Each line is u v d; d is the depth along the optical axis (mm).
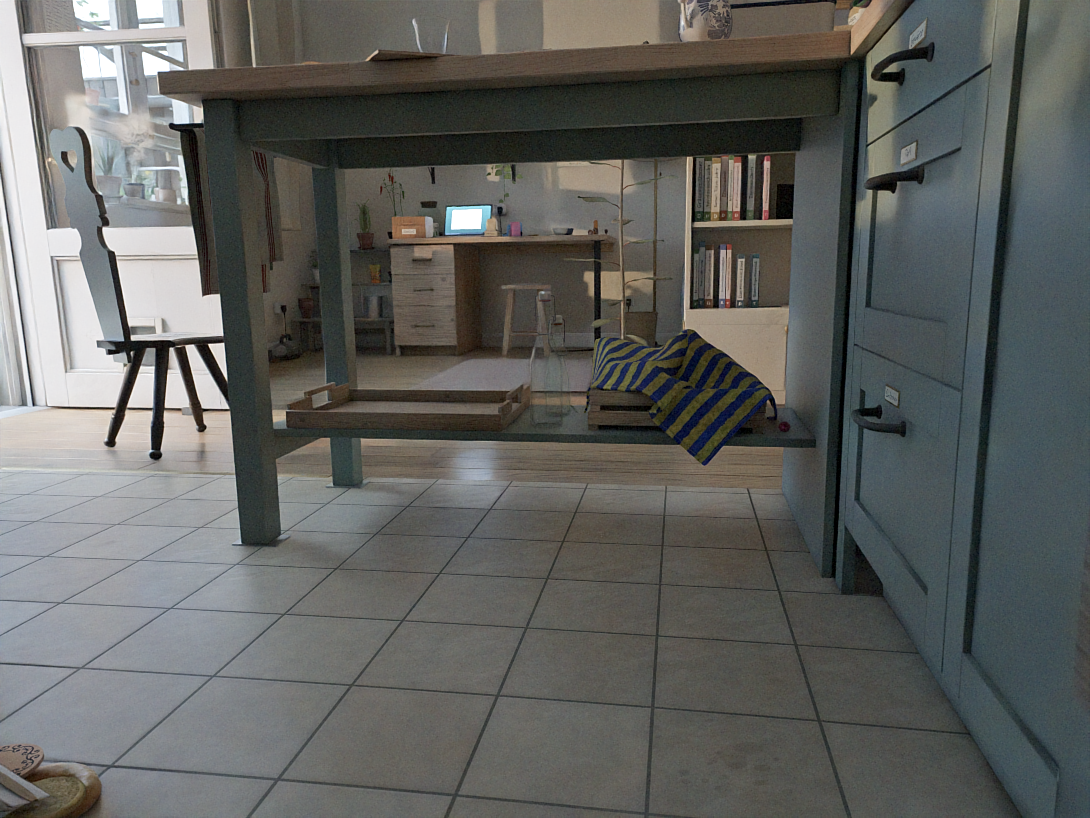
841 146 1303
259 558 1559
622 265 2989
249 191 1539
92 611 1331
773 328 2776
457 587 1399
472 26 5421
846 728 962
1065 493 598
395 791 857
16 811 797
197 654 1173
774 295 3036
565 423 1671
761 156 2958
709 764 895
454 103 1430
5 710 1038
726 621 1251
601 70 1314
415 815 819
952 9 846
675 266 5476
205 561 1549
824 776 873
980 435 746
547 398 3436
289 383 4025
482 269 5699
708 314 2806
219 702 1041
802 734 950
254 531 1624
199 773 896
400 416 1625
